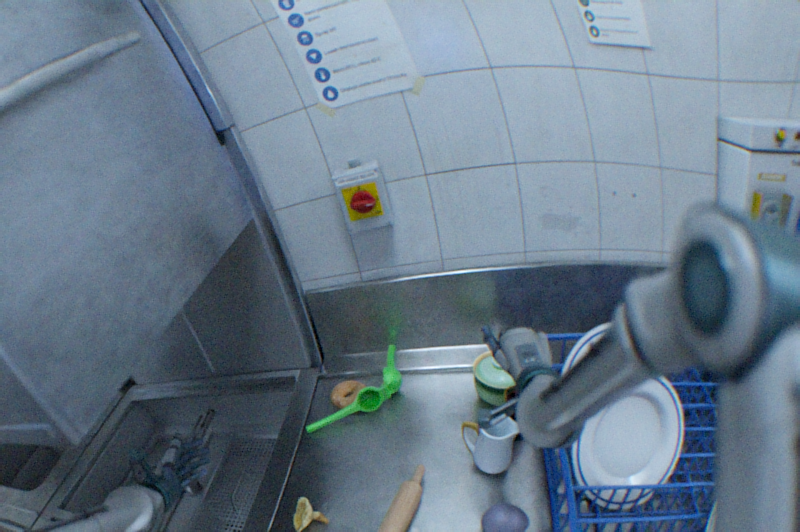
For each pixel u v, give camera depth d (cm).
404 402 76.8
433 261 72.3
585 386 22.8
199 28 55.8
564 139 36.2
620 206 35.6
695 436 27.5
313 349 99.3
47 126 36.8
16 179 34.5
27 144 35.0
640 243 36.4
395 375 76.4
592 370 21.2
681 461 26.0
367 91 53.1
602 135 29.0
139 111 48.9
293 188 76.3
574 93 27.5
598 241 44.6
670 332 10.4
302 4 44.3
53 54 36.1
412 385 78.7
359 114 57.6
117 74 45.0
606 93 21.6
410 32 39.5
